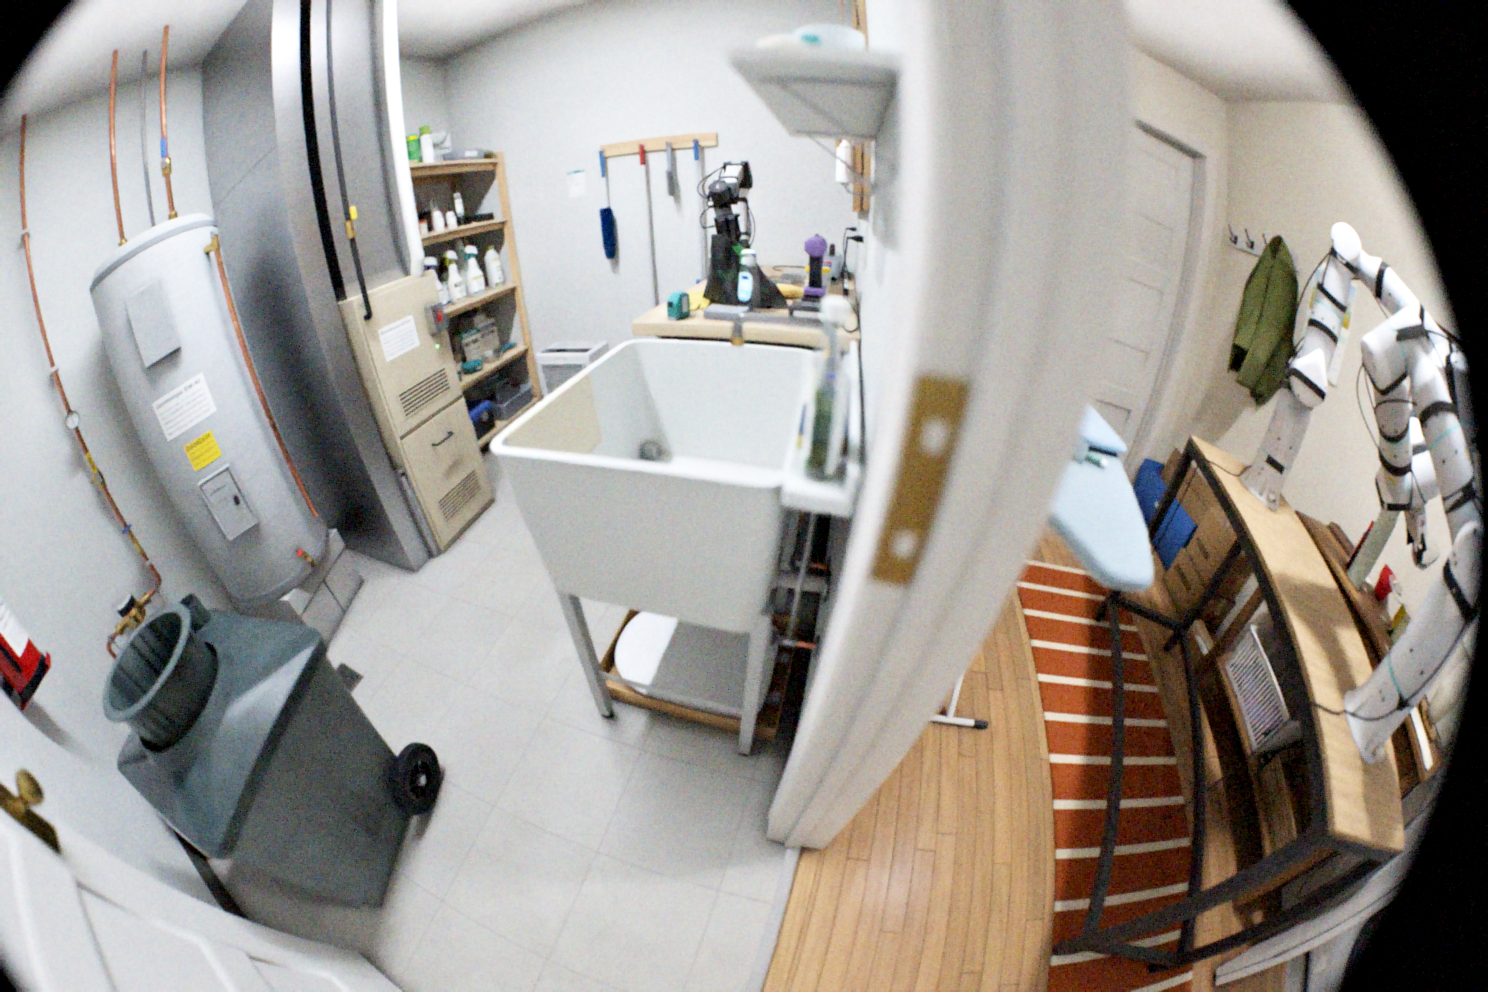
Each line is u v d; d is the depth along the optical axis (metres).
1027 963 0.555
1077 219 0.167
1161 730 0.900
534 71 1.566
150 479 0.968
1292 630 0.288
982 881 0.764
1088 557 0.443
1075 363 0.220
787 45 0.267
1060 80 0.110
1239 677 0.733
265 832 0.496
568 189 1.996
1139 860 0.628
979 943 0.642
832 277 1.519
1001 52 0.121
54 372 0.440
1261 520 0.499
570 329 2.539
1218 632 1.083
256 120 0.632
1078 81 0.108
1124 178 0.133
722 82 1.459
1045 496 0.283
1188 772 0.751
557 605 1.597
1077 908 0.611
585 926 0.797
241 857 0.423
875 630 0.424
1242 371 0.815
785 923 0.784
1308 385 0.316
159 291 0.588
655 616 1.462
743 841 0.954
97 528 0.748
